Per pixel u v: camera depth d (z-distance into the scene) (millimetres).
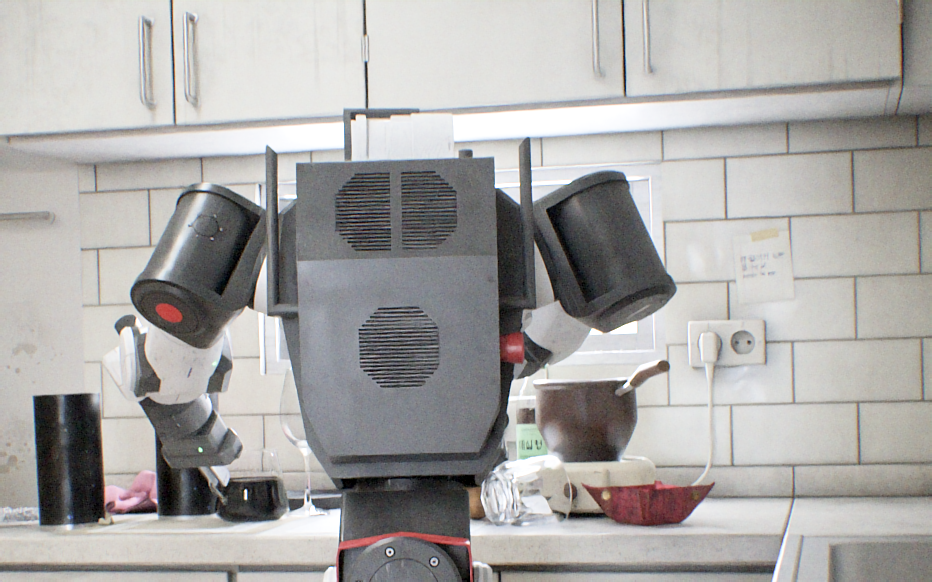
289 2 2605
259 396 2963
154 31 2658
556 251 1823
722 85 2455
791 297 2746
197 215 1834
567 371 2836
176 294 1785
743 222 2763
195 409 2390
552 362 2059
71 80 2692
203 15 2638
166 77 2654
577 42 2503
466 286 1666
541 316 1977
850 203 2723
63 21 2693
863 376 2724
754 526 2284
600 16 2494
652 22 2476
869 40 2405
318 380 1678
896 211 2707
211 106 2638
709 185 2774
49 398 2517
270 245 1761
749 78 2445
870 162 2714
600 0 2493
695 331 2746
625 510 2368
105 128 2681
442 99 2552
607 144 2812
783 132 2745
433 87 2555
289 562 2335
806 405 2745
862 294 2721
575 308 1806
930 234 2695
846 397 2731
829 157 2729
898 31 2396
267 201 1770
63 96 2696
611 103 2514
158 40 2656
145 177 3005
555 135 2820
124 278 3018
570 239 1833
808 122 2736
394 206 1674
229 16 2628
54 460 2518
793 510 2508
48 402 2518
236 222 1848
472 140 2854
